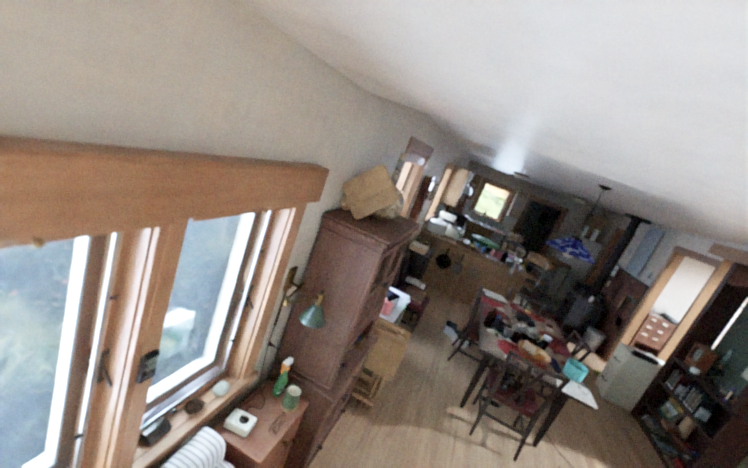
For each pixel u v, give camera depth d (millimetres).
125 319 1002
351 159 1963
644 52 362
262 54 1018
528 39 450
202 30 815
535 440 3358
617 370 4764
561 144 1147
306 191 1471
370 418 2960
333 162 1764
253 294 1686
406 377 3669
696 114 499
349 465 2480
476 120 1336
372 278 1883
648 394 4564
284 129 1269
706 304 4271
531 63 548
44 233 622
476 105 1048
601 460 3557
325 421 2275
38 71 578
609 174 1396
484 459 2995
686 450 3772
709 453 3437
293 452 2193
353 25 716
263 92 1088
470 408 3574
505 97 821
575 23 353
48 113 614
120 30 662
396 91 1389
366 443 2708
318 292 1983
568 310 6840
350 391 2844
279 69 1111
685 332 4403
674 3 258
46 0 551
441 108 1376
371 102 1885
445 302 6041
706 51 312
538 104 770
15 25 532
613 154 988
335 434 2682
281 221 1578
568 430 3835
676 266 5617
